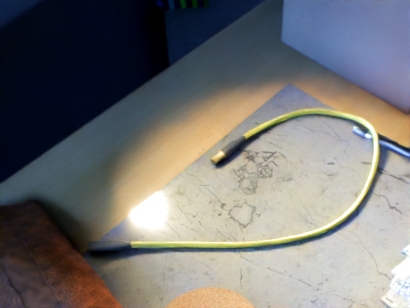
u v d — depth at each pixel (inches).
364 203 16.01
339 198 16.08
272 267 14.72
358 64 18.04
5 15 16.96
